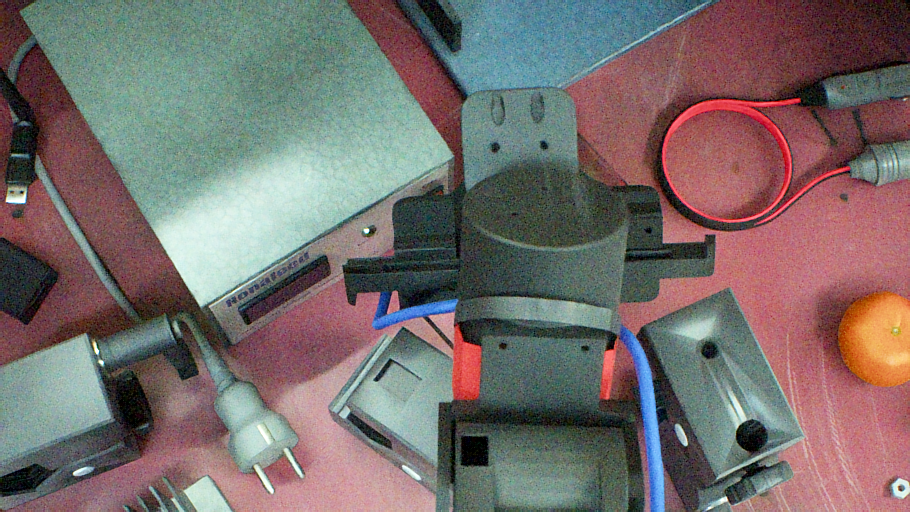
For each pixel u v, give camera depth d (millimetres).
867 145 766
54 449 674
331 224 681
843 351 748
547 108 541
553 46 781
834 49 793
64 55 696
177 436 764
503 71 779
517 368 502
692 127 786
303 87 692
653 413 504
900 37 794
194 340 771
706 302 669
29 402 665
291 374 768
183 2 699
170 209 683
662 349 666
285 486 760
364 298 774
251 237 681
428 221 632
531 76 779
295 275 707
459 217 647
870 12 796
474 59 780
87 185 785
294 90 691
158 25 697
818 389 765
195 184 685
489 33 783
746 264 775
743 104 773
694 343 666
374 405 667
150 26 697
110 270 777
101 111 691
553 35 782
